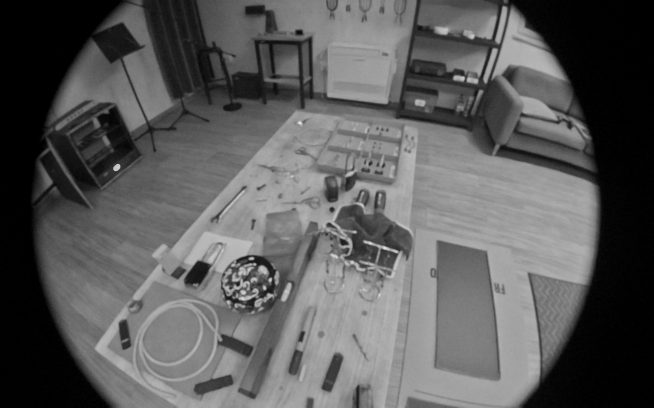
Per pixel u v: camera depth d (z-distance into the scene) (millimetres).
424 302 1286
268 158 944
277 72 3237
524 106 1983
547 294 1268
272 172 881
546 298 1251
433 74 2409
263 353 422
